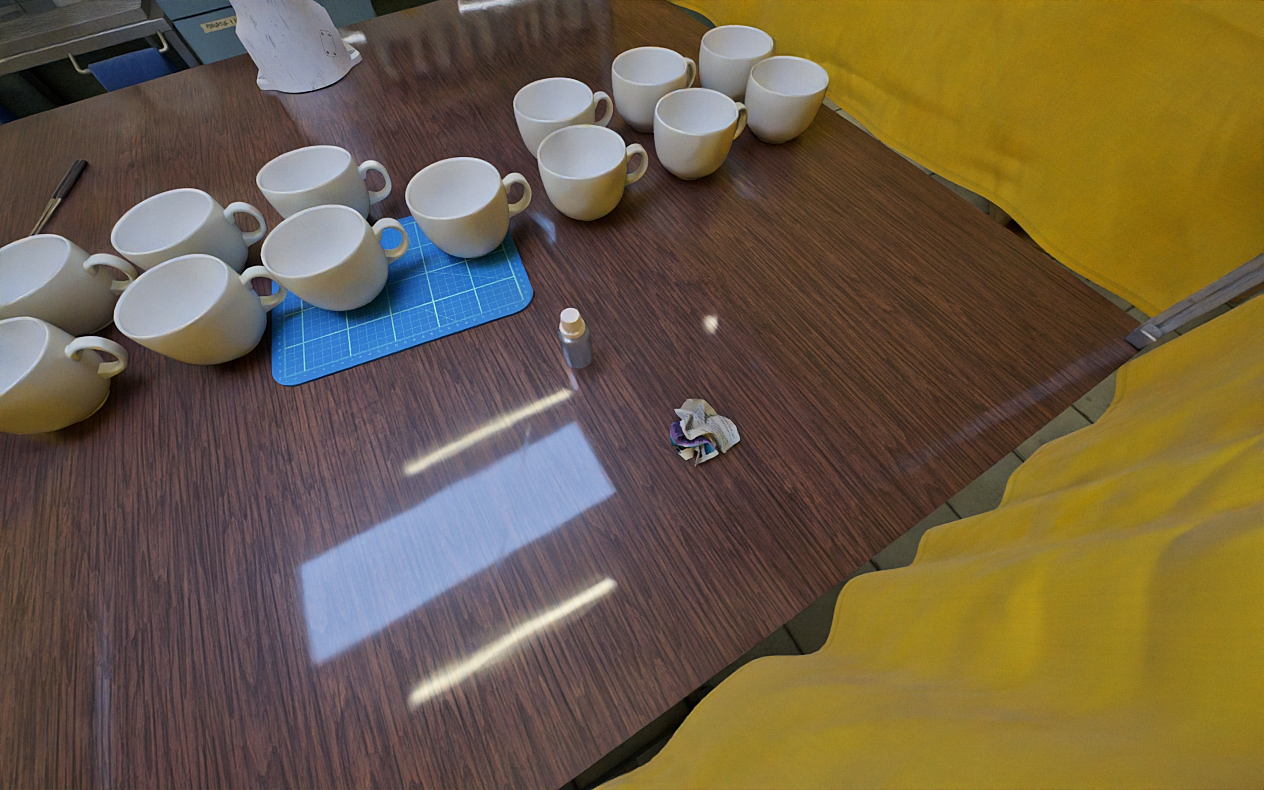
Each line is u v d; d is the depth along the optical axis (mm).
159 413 429
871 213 548
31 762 294
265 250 424
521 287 495
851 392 425
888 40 561
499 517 373
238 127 677
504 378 441
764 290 490
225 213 475
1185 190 392
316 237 473
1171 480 184
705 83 637
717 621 331
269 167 494
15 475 400
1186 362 359
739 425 410
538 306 485
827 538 359
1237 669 101
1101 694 125
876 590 288
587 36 795
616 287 497
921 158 590
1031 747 106
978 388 424
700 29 800
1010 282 489
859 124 2013
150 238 483
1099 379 426
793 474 386
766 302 481
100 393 418
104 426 424
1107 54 406
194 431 419
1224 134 356
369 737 300
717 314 475
